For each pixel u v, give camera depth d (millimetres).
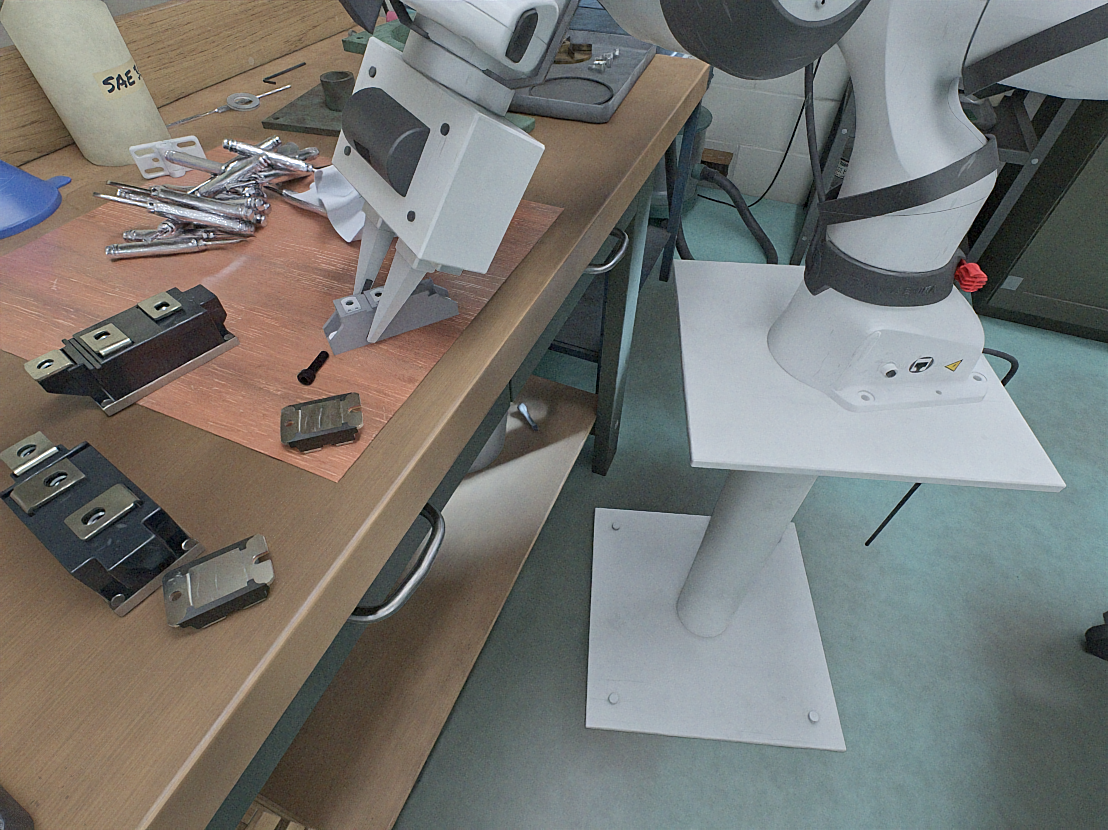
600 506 1357
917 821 945
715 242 2161
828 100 2067
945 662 1119
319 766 804
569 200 536
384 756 813
